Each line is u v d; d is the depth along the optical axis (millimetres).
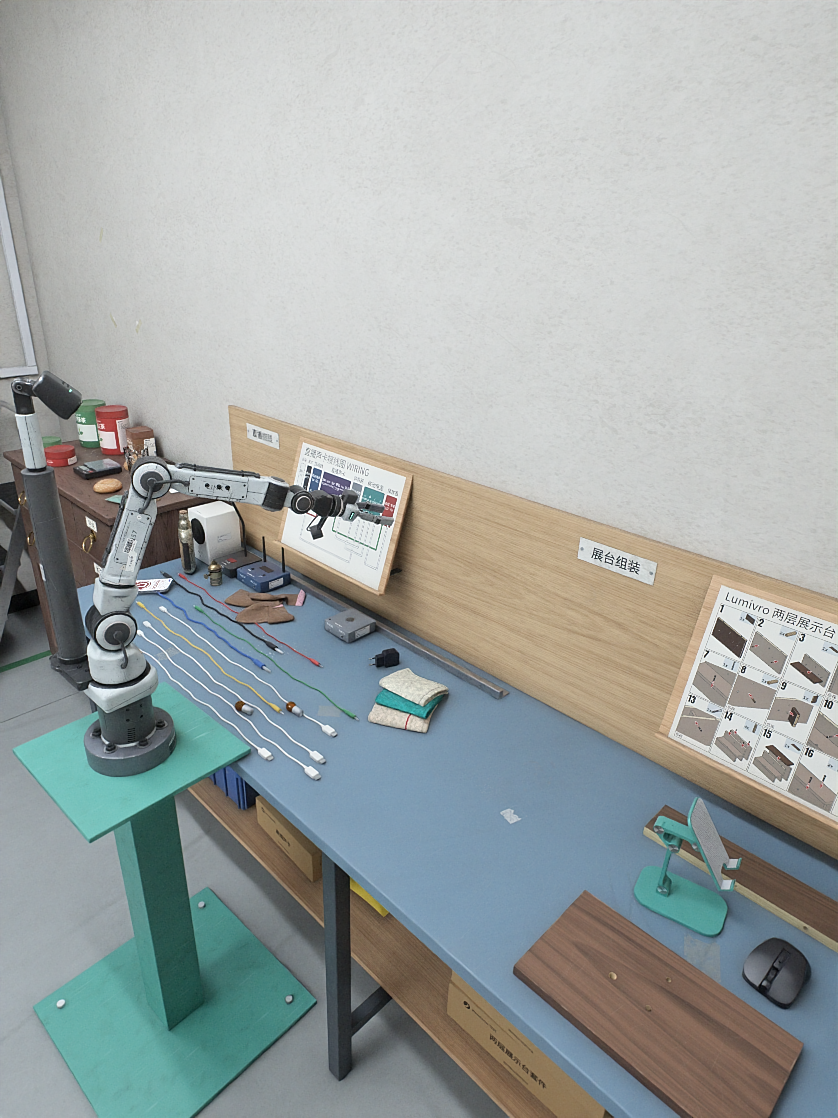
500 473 1576
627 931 1094
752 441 1176
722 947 1094
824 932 1103
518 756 1483
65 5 2320
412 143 1494
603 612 1463
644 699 1452
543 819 1324
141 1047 1682
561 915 1117
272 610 1987
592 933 1089
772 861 1250
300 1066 1667
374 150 1572
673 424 1264
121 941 1944
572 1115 1407
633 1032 955
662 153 1149
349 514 1422
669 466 1291
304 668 1757
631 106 1163
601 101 1195
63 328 3077
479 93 1351
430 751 1489
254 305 2049
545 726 1577
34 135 2749
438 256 1529
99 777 1362
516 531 1567
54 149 2663
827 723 1148
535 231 1349
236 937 1951
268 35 1704
